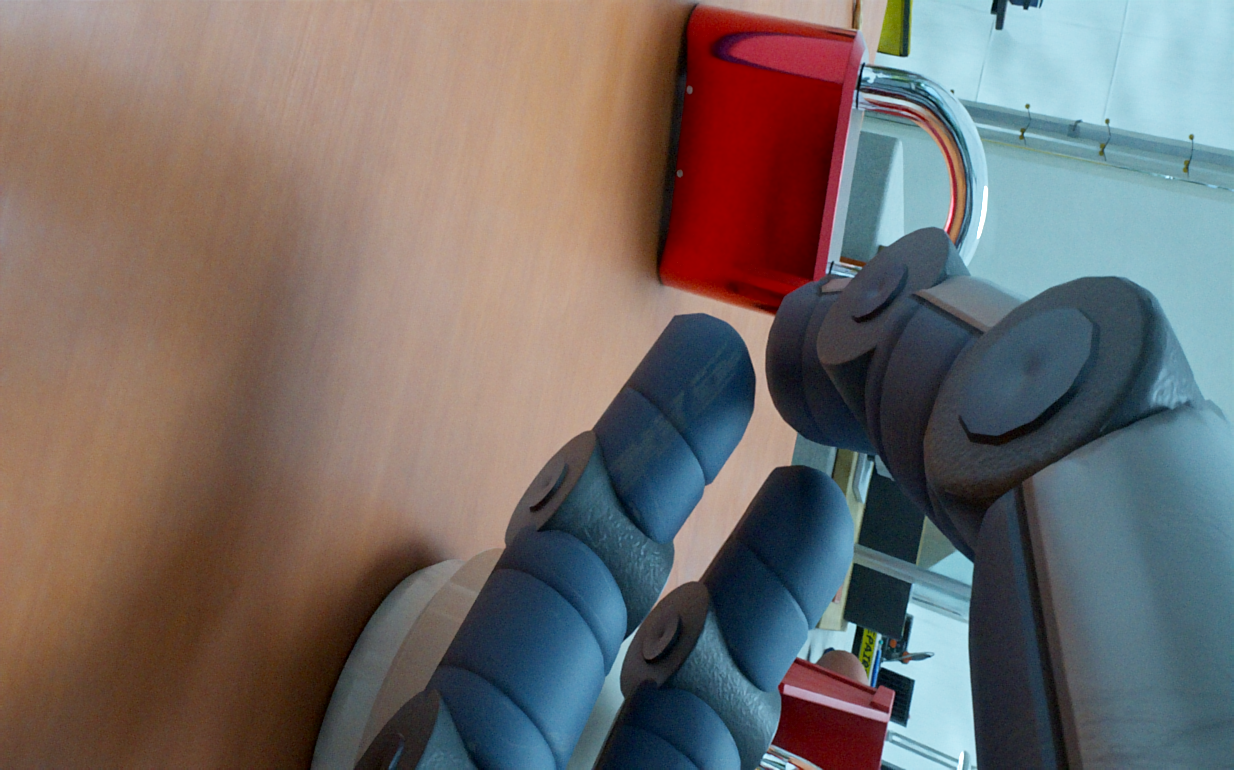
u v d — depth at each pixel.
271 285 0.114
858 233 0.761
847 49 0.221
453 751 0.094
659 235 0.246
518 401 0.184
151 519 0.103
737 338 0.122
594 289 0.211
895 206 0.832
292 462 0.124
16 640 0.090
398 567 0.153
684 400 0.116
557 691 0.102
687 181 0.238
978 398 0.076
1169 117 3.420
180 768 0.114
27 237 0.084
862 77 0.225
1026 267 3.491
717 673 0.118
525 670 0.101
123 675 0.103
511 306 0.174
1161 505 0.058
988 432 0.073
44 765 0.096
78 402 0.092
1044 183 3.517
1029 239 3.503
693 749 0.113
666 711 0.114
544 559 0.107
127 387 0.097
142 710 0.107
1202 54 3.422
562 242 0.190
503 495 0.186
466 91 0.147
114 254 0.093
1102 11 3.547
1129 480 0.060
